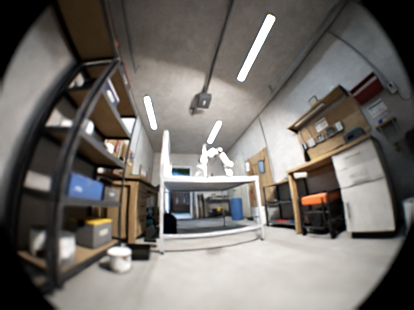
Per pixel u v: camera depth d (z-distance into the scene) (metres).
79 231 0.699
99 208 1.233
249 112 3.080
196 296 0.461
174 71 1.944
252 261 0.836
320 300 0.241
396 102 0.437
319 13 0.814
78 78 0.822
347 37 0.746
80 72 0.807
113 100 1.081
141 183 1.666
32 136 0.433
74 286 0.292
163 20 1.134
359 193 0.632
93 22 0.506
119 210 1.199
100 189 0.867
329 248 0.645
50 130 0.525
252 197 3.273
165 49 1.545
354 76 0.844
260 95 2.520
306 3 0.760
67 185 0.517
